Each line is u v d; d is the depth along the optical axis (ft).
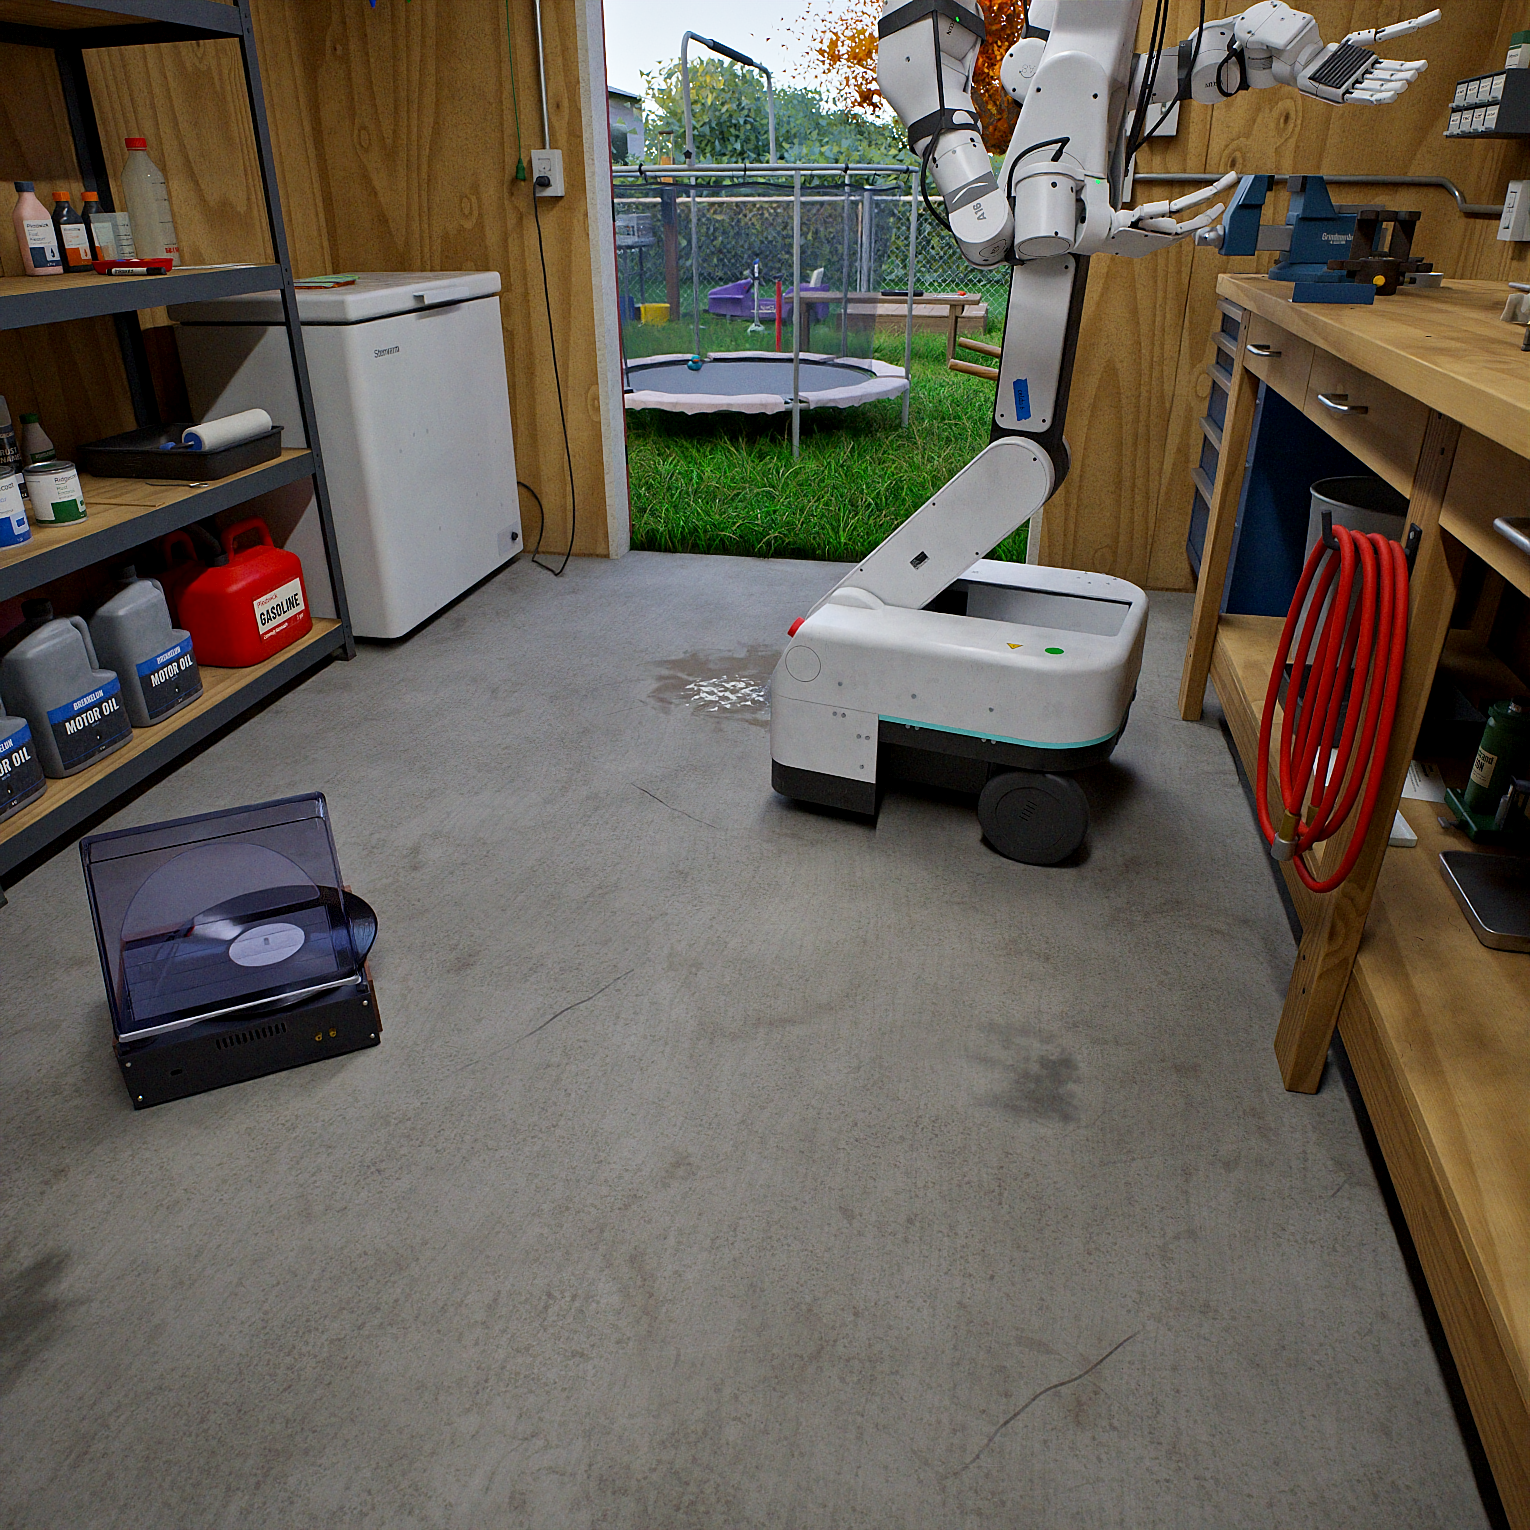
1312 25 5.312
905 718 6.175
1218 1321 3.730
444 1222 4.132
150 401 8.609
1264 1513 3.163
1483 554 3.225
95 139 7.788
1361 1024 4.227
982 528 6.104
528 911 5.938
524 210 10.271
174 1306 3.803
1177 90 5.751
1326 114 8.636
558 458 11.260
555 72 9.698
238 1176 4.324
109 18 7.103
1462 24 8.190
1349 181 8.747
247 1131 4.537
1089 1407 3.468
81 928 5.810
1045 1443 3.367
